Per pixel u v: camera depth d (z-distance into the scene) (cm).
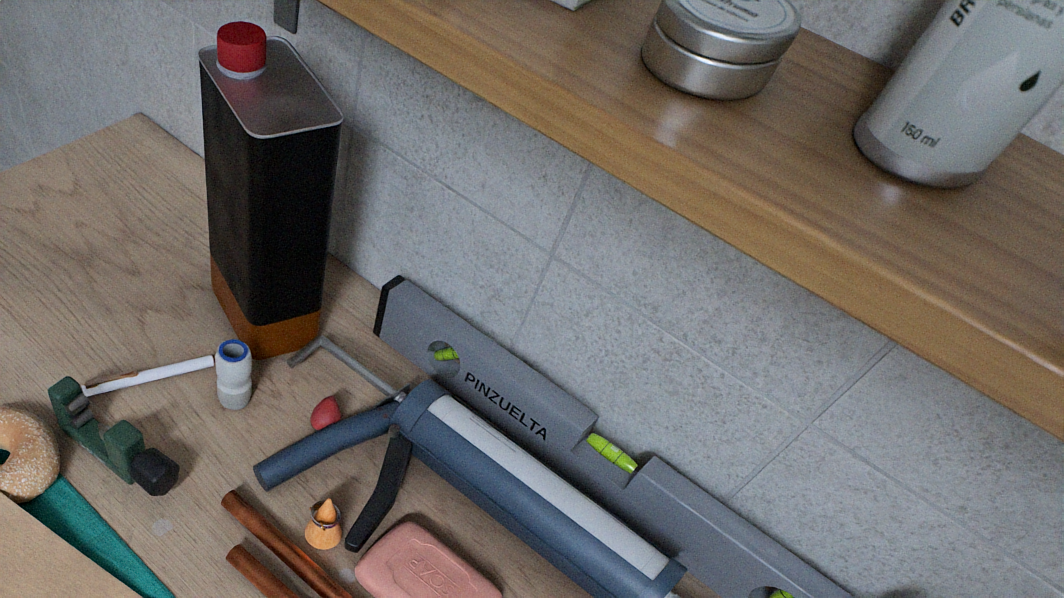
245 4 57.7
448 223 55.6
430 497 54.5
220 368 53.8
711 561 50.4
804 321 40.9
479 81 32.0
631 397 52.6
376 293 65.0
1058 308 24.6
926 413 39.1
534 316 54.7
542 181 47.7
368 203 60.6
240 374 54.0
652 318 47.7
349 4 34.5
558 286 51.6
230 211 51.9
